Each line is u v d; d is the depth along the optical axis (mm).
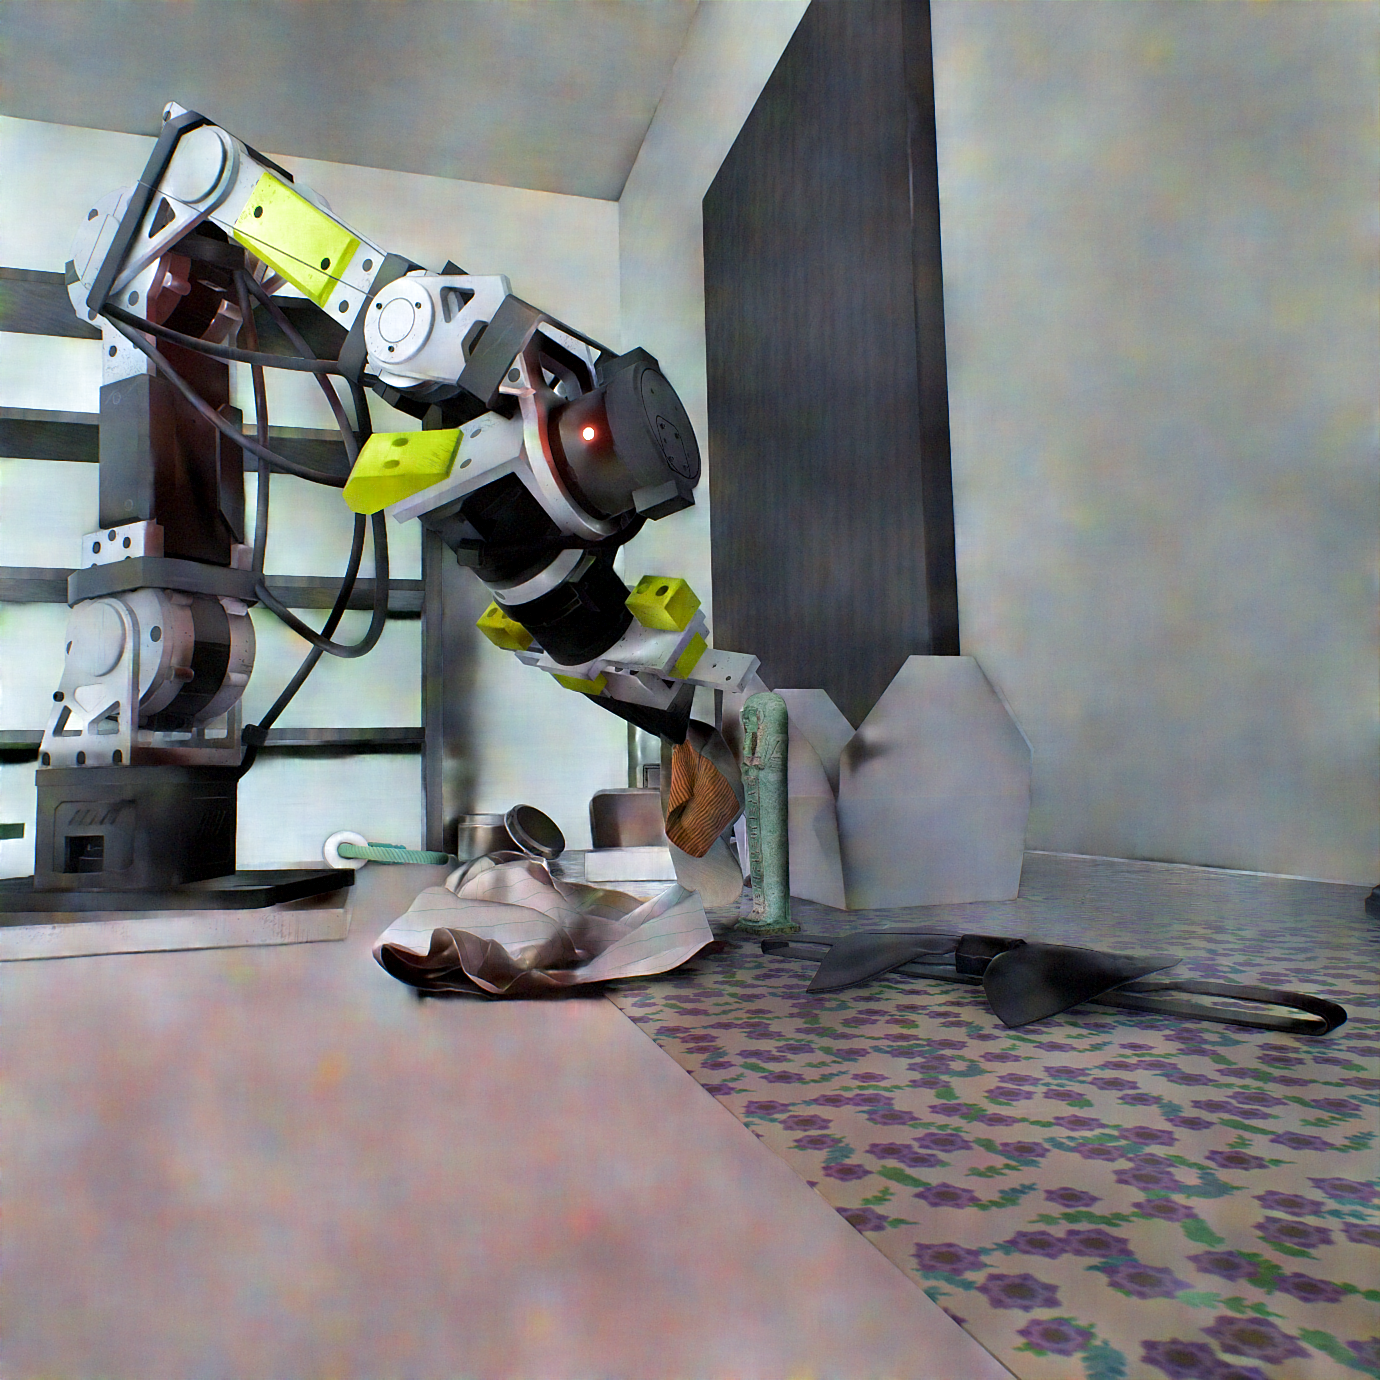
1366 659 785
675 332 2645
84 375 2807
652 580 543
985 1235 174
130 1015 365
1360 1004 334
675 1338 146
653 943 424
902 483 1392
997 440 1257
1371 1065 266
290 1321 153
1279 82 863
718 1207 190
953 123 1358
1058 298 1145
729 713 716
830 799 597
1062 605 1136
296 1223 187
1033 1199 188
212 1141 232
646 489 476
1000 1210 183
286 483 2930
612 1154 218
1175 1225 176
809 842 635
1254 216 888
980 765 616
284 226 547
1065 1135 220
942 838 611
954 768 611
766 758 518
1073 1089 252
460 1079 276
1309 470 834
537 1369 139
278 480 2924
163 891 541
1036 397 1183
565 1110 248
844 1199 190
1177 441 972
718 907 625
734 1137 227
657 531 2809
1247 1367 134
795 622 1750
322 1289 162
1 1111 258
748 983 391
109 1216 192
